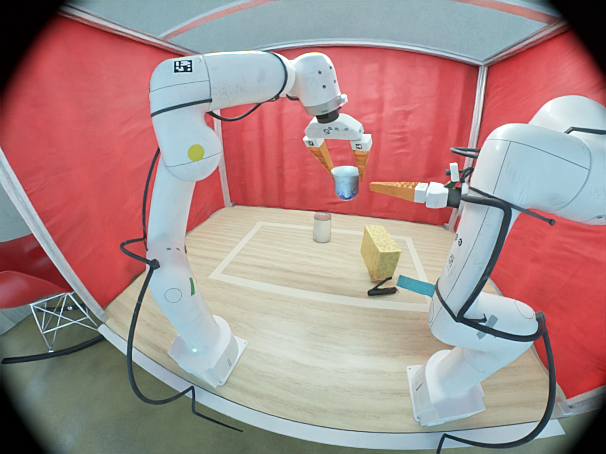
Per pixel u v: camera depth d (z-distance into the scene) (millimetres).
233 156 1029
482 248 136
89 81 277
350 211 1059
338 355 400
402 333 437
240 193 1150
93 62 265
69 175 303
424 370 286
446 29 475
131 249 566
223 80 171
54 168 262
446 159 787
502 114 472
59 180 280
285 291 579
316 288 591
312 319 492
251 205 1164
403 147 821
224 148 1007
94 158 371
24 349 615
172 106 151
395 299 540
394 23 528
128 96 413
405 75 635
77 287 331
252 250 765
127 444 451
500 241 115
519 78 348
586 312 193
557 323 258
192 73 145
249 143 964
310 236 859
